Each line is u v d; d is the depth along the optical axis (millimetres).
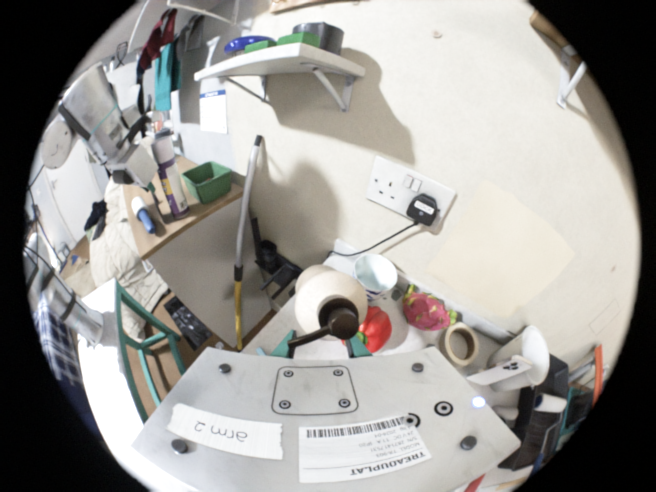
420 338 340
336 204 410
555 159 118
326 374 71
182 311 960
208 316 621
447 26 102
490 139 180
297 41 115
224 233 546
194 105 481
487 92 142
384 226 374
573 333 153
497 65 103
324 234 486
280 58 128
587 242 108
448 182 256
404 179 287
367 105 254
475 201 242
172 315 908
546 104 84
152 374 588
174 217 397
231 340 850
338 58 158
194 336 876
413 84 196
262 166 470
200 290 539
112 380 159
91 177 902
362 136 292
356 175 344
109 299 332
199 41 207
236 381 59
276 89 310
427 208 268
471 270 306
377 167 301
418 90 199
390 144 275
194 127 558
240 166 524
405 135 253
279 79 291
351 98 259
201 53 312
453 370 63
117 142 143
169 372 653
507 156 175
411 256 376
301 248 580
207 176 539
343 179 364
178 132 669
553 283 190
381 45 175
